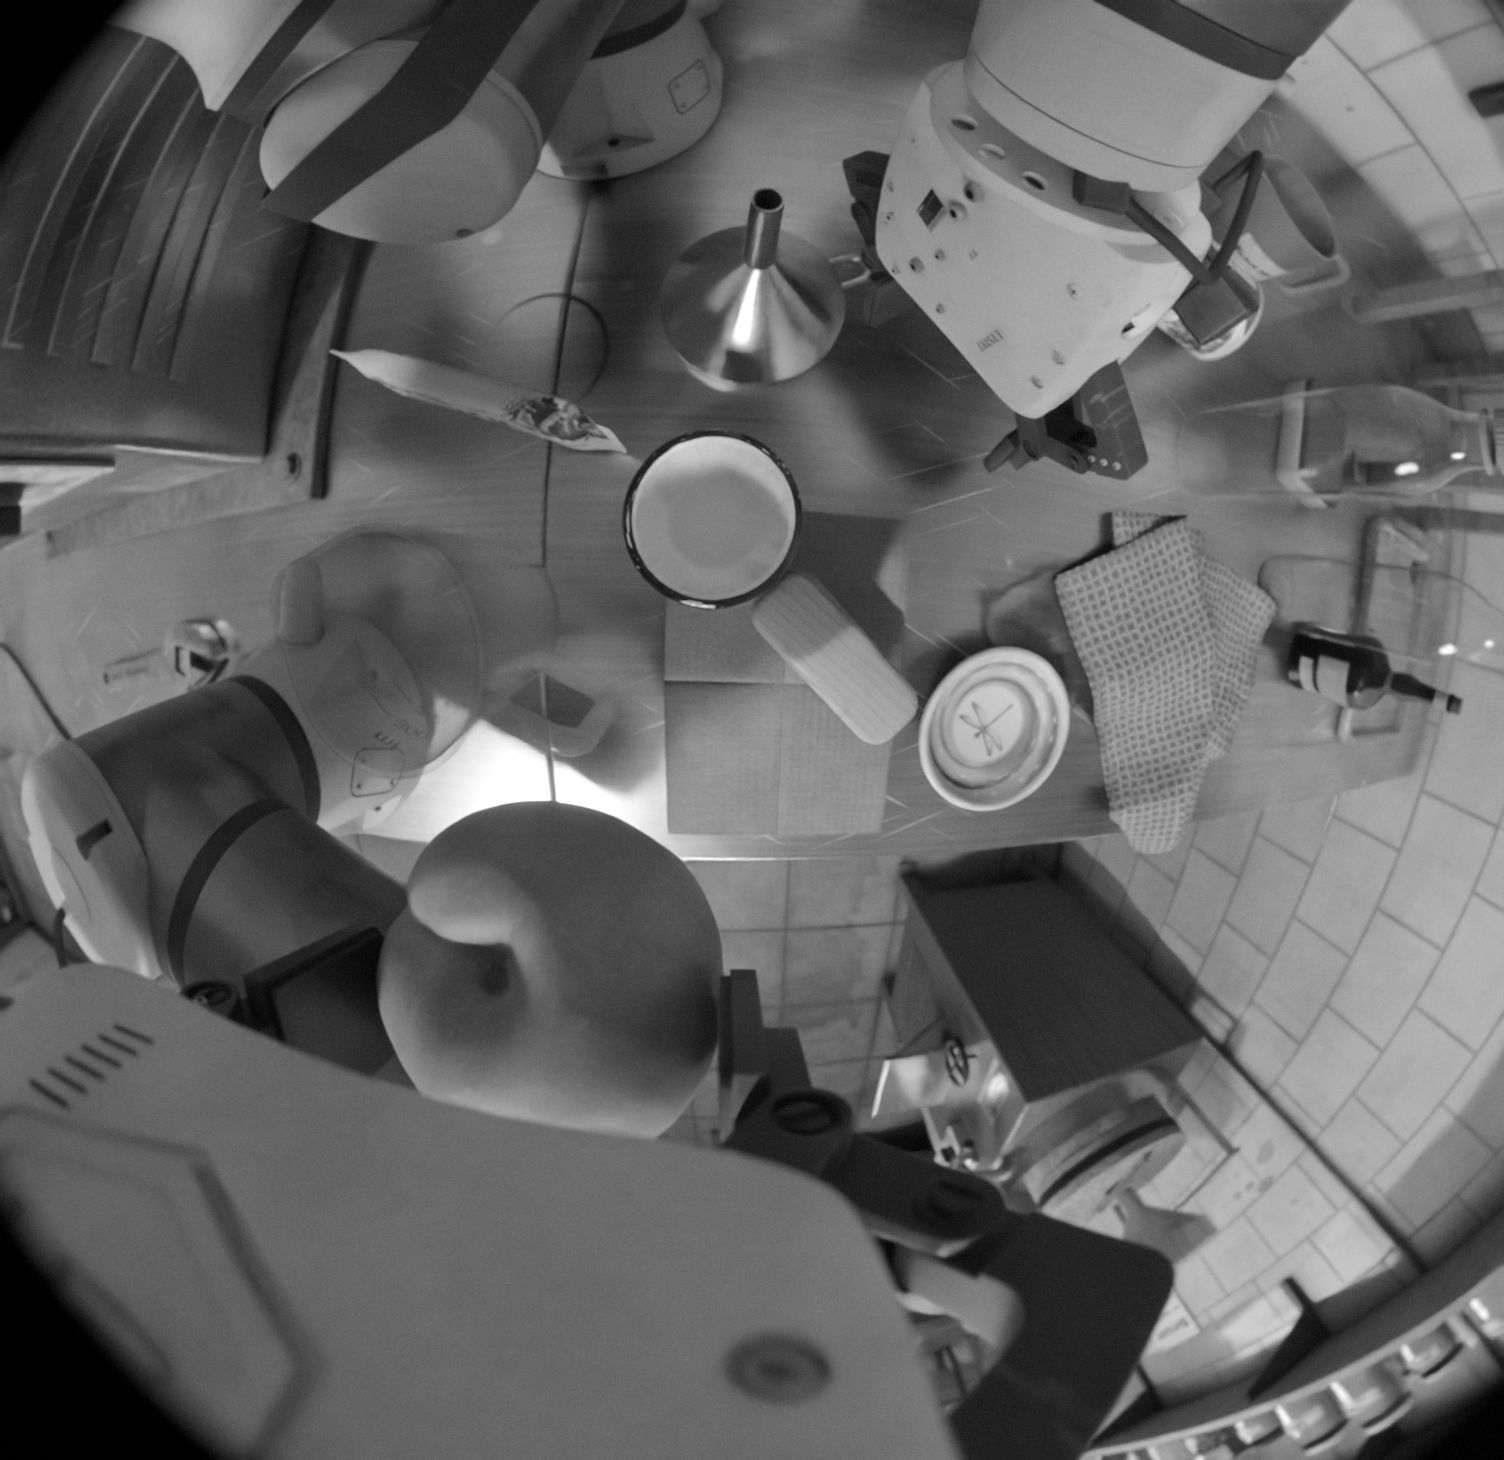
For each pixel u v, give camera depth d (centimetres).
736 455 22.9
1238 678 34.1
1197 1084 79.2
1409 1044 37.5
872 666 25.5
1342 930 57.0
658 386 24.2
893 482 27.4
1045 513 29.2
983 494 28.4
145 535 17.8
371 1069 6.9
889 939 142.4
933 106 8.0
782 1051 7.9
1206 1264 53.8
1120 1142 60.8
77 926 5.2
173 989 90.7
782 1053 7.8
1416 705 44.4
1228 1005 77.9
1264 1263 41.4
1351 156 16.2
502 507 24.2
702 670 27.7
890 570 28.1
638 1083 7.3
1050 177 8.1
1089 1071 71.1
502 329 21.7
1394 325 30.8
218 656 21.2
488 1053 6.4
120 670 18.3
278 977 5.2
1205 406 29.3
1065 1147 65.7
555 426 19.3
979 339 16.0
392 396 21.2
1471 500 35.9
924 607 29.3
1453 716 42.0
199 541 19.6
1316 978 59.7
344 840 108.7
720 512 25.8
